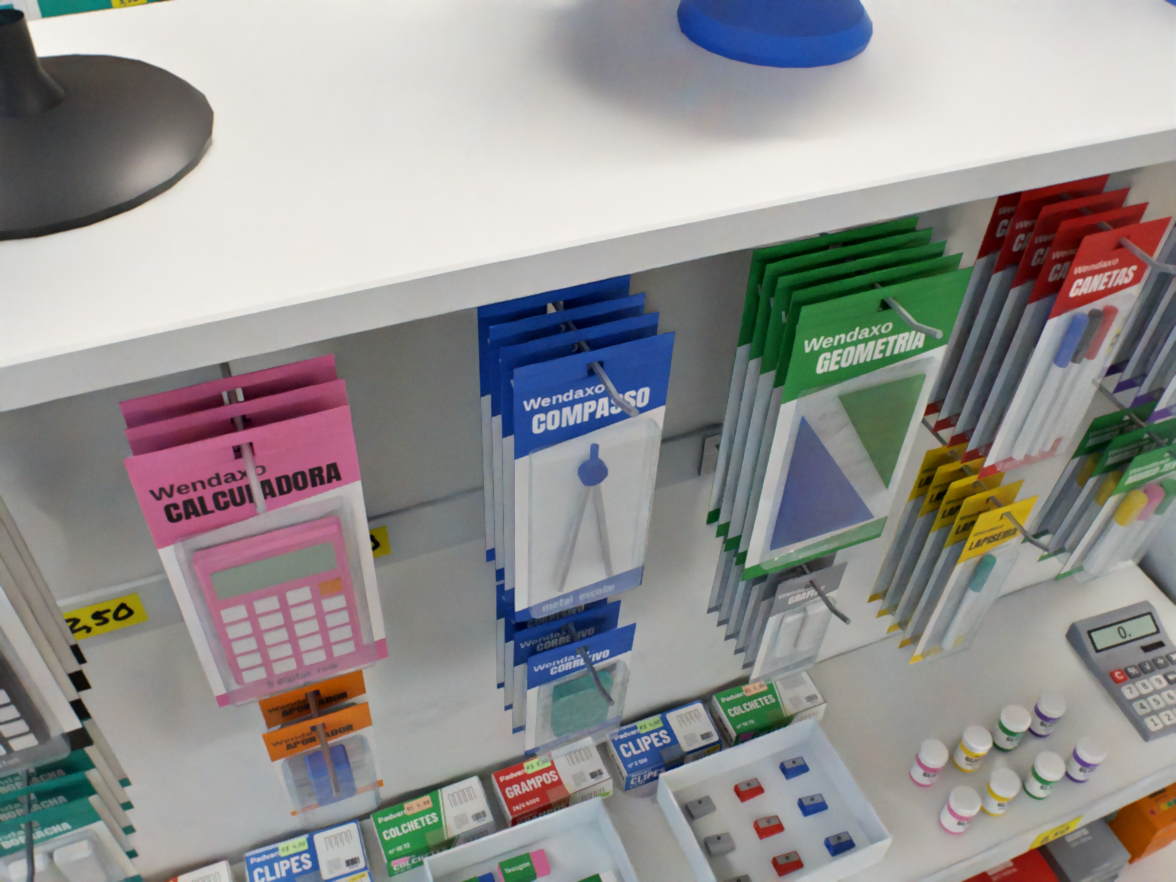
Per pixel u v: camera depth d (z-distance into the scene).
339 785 0.625
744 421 0.676
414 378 0.696
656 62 0.618
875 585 0.960
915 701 1.140
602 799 1.049
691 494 0.889
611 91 0.590
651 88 0.594
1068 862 1.204
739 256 0.736
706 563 0.964
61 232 0.477
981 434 0.766
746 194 0.516
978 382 0.750
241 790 0.919
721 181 0.524
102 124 0.506
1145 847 1.236
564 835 1.017
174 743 0.843
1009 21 0.683
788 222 0.524
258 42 0.624
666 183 0.521
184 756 0.859
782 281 0.584
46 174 0.478
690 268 0.726
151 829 0.907
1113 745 1.106
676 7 0.678
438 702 0.945
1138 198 0.863
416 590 0.835
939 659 1.179
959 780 1.074
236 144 0.537
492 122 0.560
